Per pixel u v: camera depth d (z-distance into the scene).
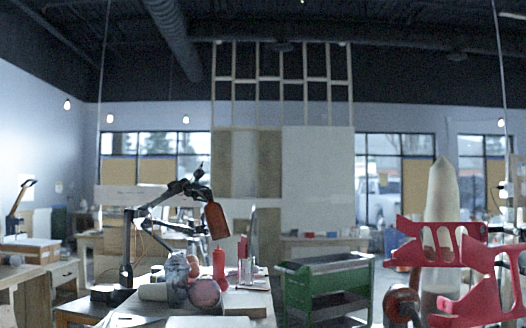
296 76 8.740
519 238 1.538
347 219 6.437
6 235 2.800
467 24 6.954
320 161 6.500
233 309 1.240
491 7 6.106
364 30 5.777
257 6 6.696
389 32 5.782
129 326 1.096
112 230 4.350
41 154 6.692
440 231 3.163
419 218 8.248
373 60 8.071
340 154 6.512
